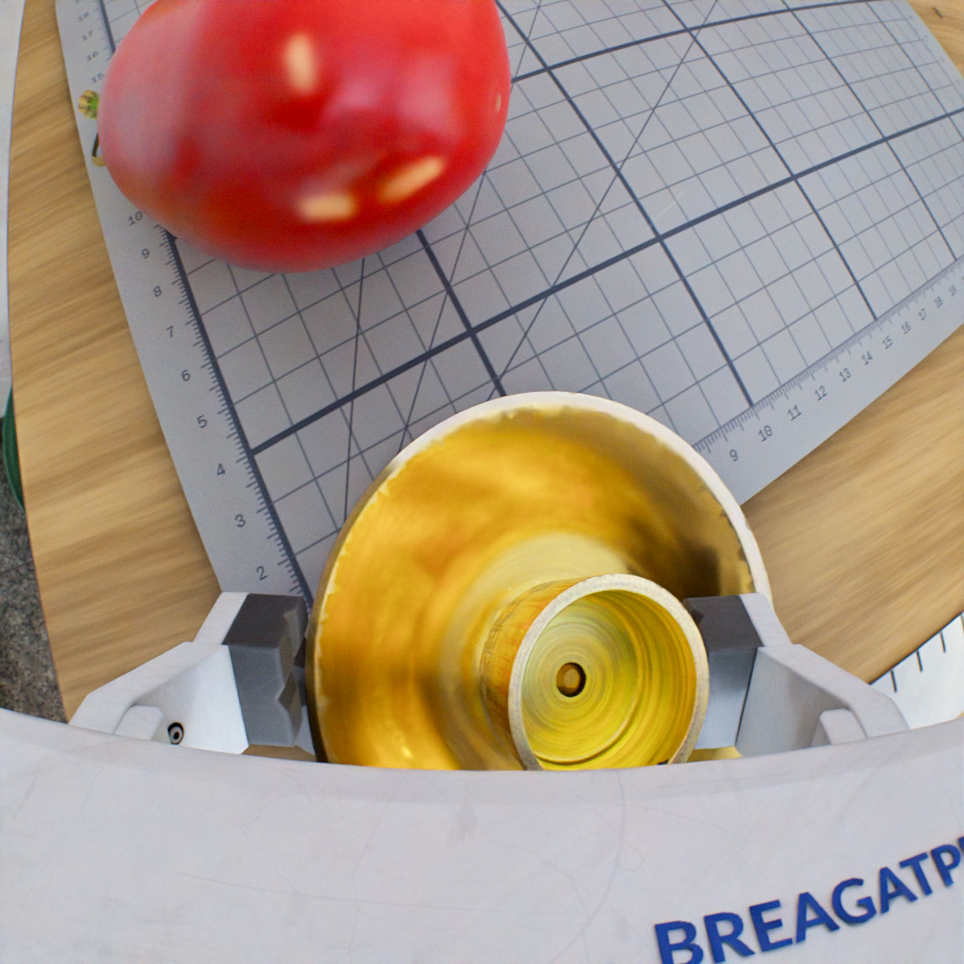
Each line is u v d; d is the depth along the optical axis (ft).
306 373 0.461
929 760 0.195
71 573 0.430
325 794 0.212
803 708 0.294
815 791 0.196
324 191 0.318
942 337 0.513
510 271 0.486
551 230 0.496
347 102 0.293
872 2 0.615
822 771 0.204
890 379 0.497
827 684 0.284
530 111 0.518
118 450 0.450
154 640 0.426
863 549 0.474
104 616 0.426
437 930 0.166
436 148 0.327
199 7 0.289
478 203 0.496
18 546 3.253
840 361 0.495
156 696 0.299
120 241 0.472
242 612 0.364
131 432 0.453
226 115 0.290
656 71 0.541
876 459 0.491
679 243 0.503
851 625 0.461
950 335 0.525
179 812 0.200
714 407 0.477
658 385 0.477
